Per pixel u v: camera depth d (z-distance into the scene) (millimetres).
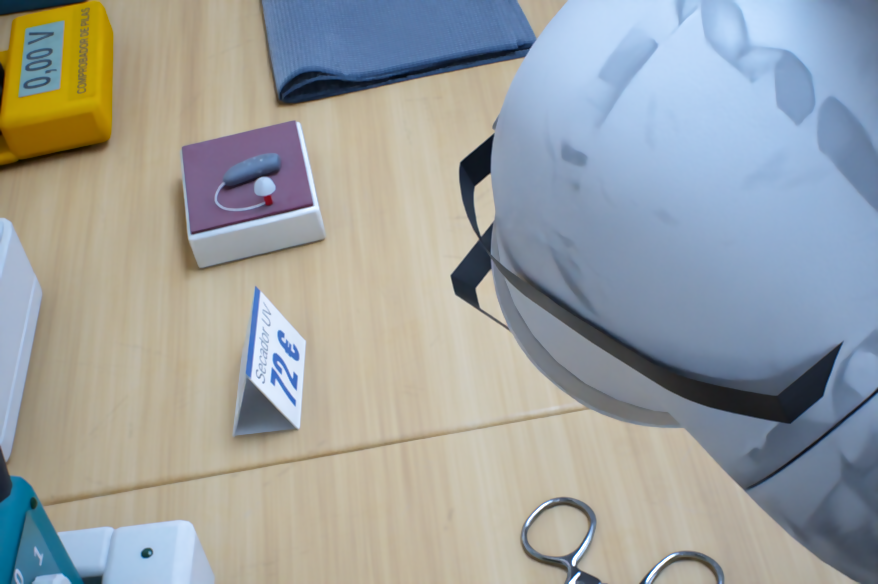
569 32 223
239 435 594
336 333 630
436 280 646
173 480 583
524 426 575
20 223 723
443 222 675
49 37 792
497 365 602
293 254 674
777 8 212
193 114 771
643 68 213
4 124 740
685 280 215
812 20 212
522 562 527
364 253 667
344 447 581
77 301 672
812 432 221
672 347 224
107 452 598
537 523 539
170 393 618
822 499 226
